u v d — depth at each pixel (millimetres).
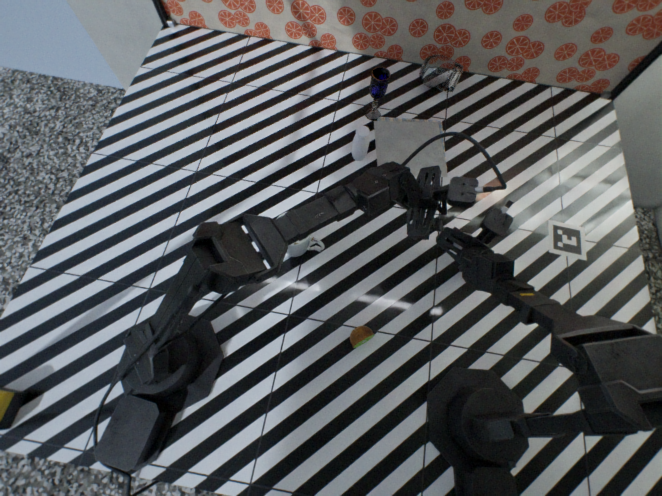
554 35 950
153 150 931
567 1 870
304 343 756
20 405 682
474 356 762
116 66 1551
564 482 677
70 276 789
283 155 944
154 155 925
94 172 897
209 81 1035
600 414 364
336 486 657
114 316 759
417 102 1041
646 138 1380
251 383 720
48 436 667
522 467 684
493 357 763
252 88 1032
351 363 744
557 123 1034
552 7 888
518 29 952
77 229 834
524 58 1024
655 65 1114
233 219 500
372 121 1005
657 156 1454
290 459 671
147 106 988
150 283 791
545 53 999
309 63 1083
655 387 333
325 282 811
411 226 664
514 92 1075
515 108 1050
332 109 1015
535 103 1061
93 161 909
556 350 382
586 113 1055
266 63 1074
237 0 1016
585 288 835
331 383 727
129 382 635
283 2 997
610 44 946
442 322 787
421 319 788
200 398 696
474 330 784
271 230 499
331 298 797
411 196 605
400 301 802
